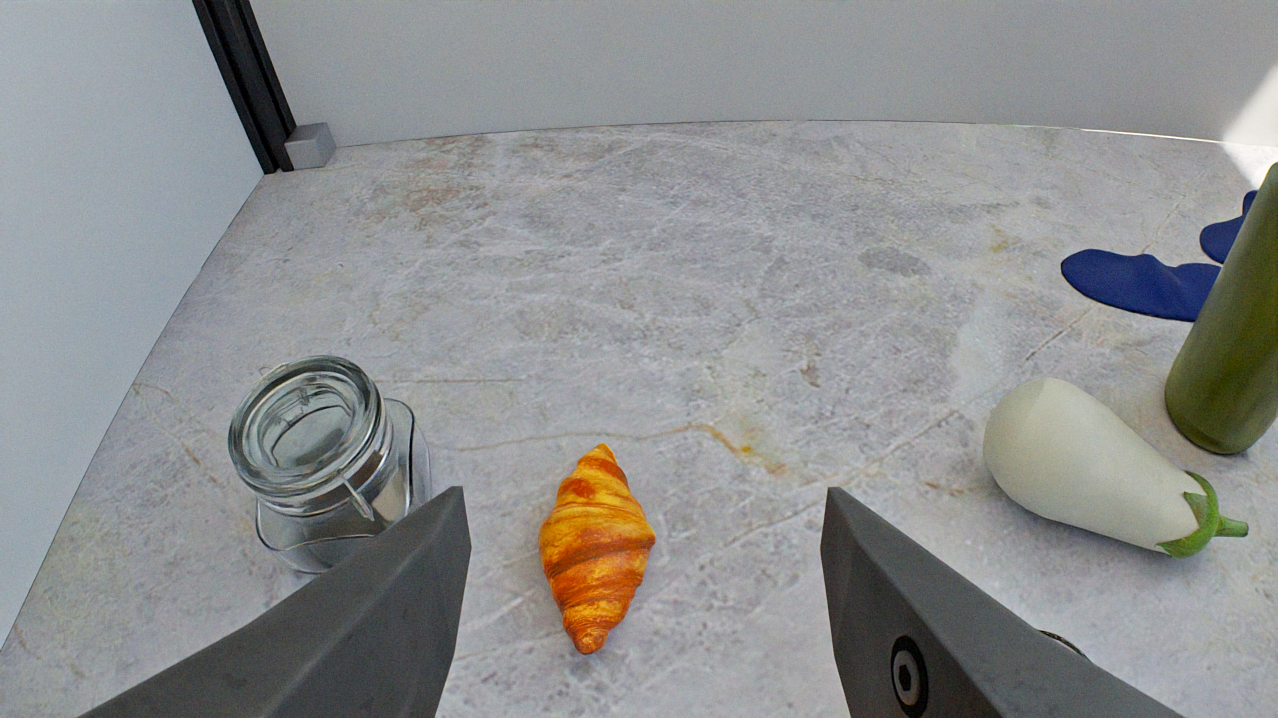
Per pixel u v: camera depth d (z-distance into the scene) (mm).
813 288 570
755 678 382
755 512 450
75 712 388
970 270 566
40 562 465
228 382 573
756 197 651
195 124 658
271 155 773
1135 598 375
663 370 532
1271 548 375
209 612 435
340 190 738
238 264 678
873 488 451
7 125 431
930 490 444
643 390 522
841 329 540
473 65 715
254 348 596
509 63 711
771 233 617
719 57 688
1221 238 557
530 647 408
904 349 521
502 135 767
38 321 475
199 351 603
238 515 485
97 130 526
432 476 493
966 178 644
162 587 450
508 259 631
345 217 704
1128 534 374
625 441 495
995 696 53
